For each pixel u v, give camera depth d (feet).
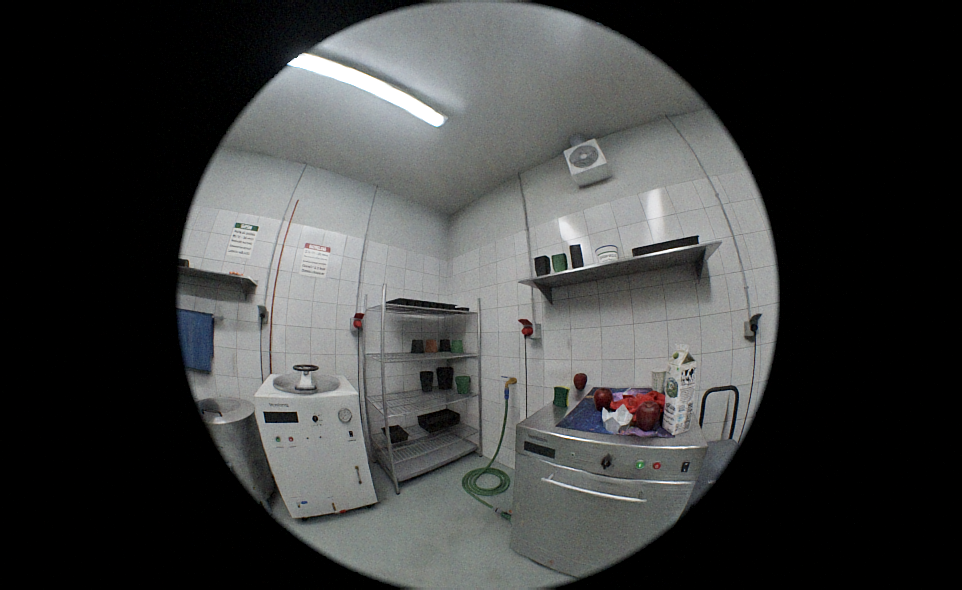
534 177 4.966
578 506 1.273
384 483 3.329
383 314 3.771
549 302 4.387
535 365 4.423
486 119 3.477
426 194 6.249
